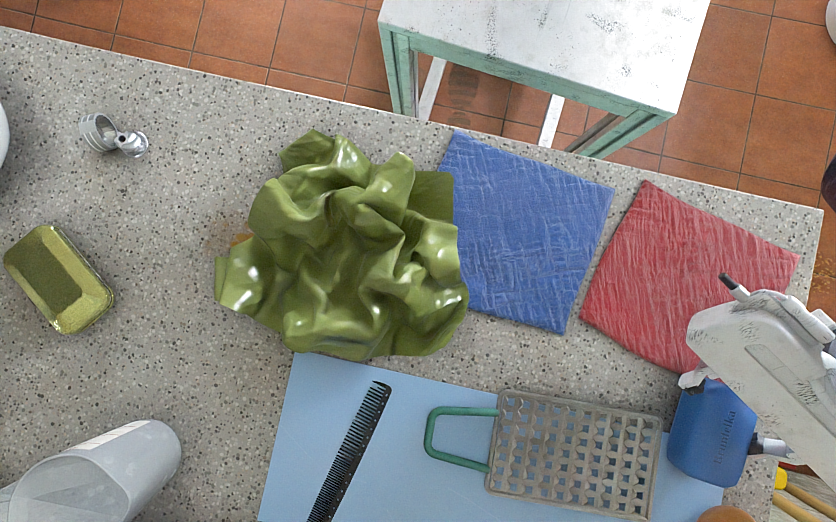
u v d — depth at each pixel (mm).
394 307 460
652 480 467
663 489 476
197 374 483
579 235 486
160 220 490
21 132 494
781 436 405
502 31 553
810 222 489
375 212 421
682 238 486
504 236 487
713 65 1390
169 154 493
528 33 553
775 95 1386
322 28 1397
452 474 477
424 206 480
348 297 451
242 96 495
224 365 484
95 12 1400
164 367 484
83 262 471
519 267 486
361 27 1397
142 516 477
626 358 483
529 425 475
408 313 448
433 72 1248
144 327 485
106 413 482
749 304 377
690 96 1386
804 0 1398
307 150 475
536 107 1386
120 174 492
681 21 553
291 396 481
